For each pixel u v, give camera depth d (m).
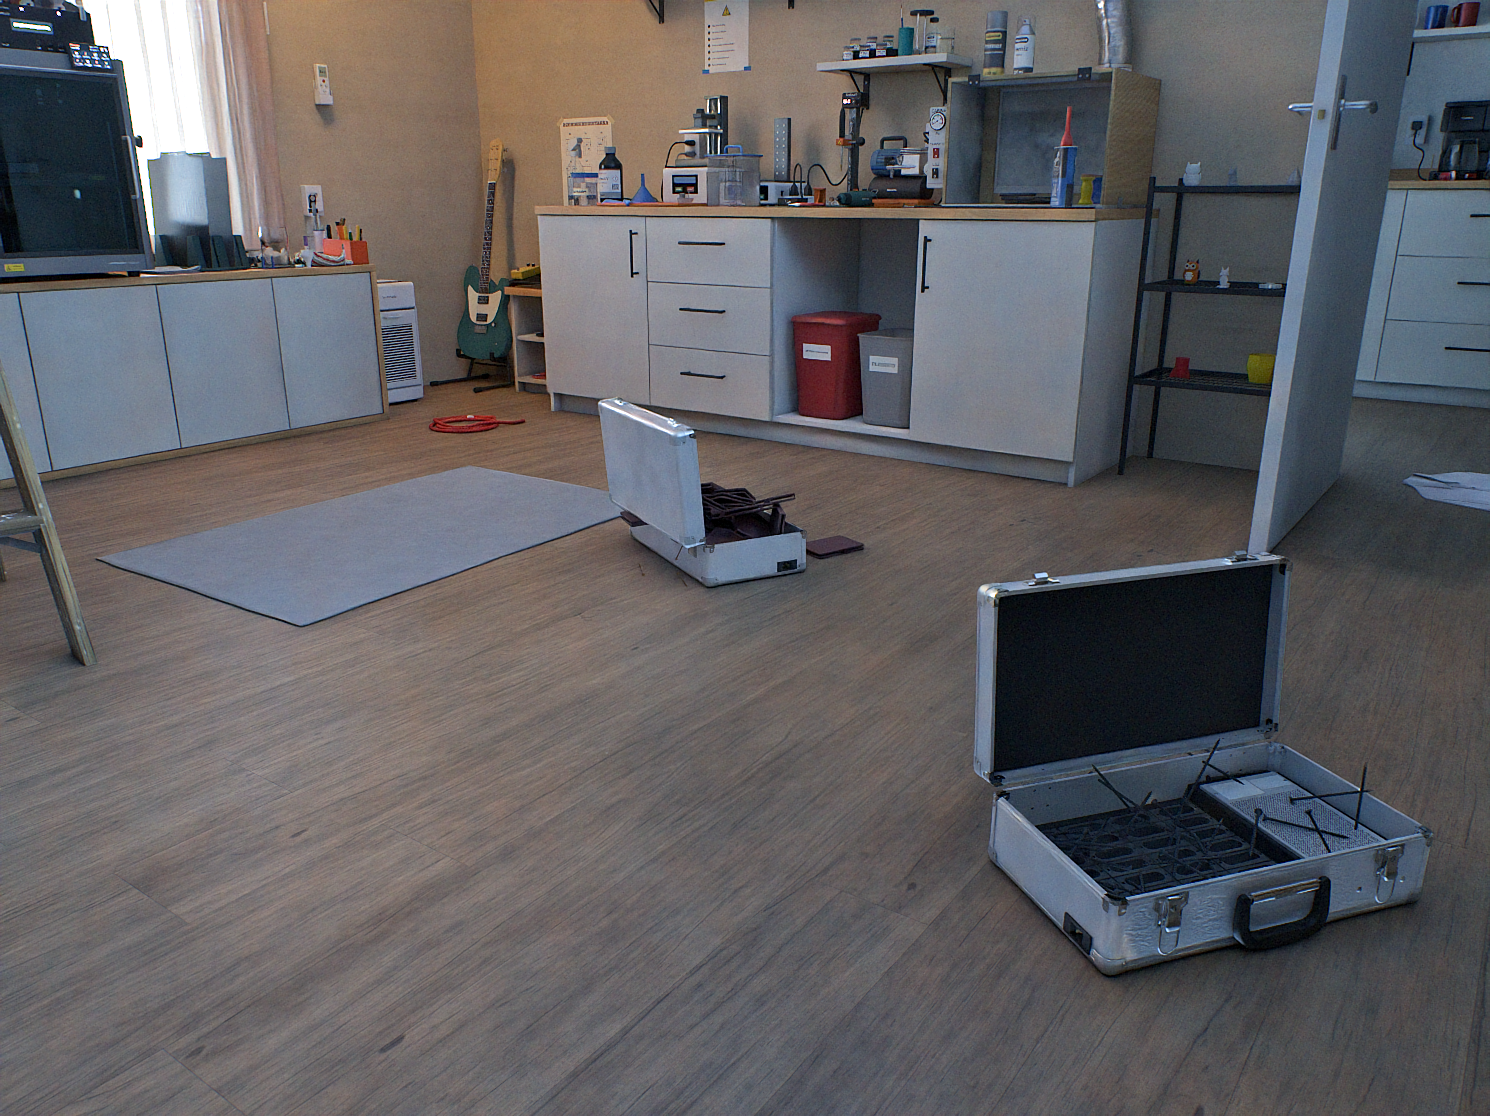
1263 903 1.295
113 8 3.849
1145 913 1.238
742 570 2.533
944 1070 1.121
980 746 1.467
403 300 4.661
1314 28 3.223
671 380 4.177
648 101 4.639
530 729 1.841
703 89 4.470
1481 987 1.240
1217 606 1.538
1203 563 1.515
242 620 2.316
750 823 1.564
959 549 2.791
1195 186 3.215
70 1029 1.175
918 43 3.912
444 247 5.194
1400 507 3.177
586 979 1.251
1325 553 2.762
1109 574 1.470
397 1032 1.171
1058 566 2.662
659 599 2.440
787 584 2.536
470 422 4.374
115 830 1.545
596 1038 1.163
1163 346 3.665
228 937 1.321
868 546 2.814
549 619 2.323
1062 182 3.217
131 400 3.625
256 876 1.440
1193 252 3.561
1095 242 3.175
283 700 1.946
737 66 4.353
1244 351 3.545
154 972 1.261
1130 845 1.437
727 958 1.286
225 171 3.773
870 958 1.286
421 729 1.840
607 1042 1.157
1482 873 1.450
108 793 1.641
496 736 1.817
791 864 1.468
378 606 2.396
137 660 2.114
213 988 1.236
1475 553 2.763
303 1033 1.169
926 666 2.091
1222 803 1.500
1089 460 3.471
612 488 2.791
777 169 4.258
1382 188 3.139
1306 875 1.304
